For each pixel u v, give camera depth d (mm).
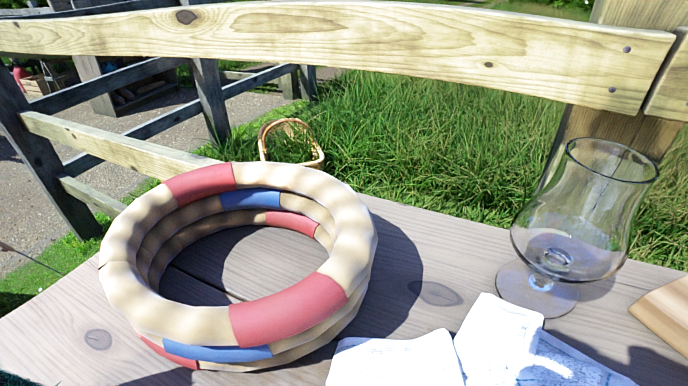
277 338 136
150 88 3147
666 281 202
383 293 215
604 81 283
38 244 1439
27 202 1742
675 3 250
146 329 135
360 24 361
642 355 160
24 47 737
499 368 130
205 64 1812
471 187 1586
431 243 253
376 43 367
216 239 260
